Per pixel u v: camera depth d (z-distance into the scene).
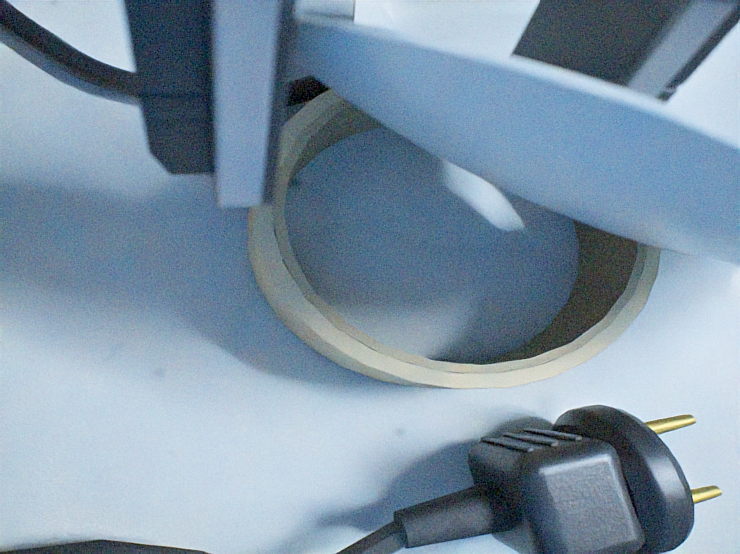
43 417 0.130
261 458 0.137
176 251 0.143
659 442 0.120
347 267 0.150
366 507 0.139
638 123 0.055
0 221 0.136
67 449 0.129
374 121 0.153
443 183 0.160
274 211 0.125
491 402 0.150
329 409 0.142
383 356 0.123
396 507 0.140
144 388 0.135
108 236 0.140
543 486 0.114
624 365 0.159
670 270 0.168
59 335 0.134
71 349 0.134
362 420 0.143
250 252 0.139
